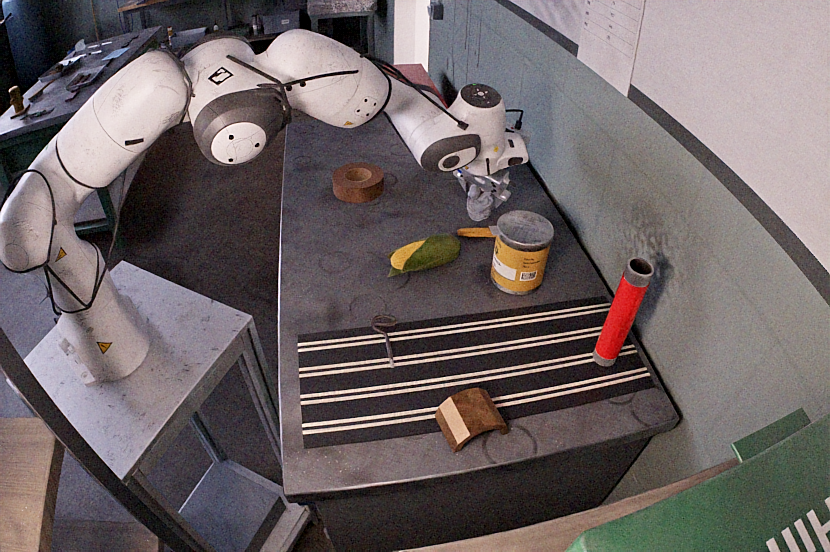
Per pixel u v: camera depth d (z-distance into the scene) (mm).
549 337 880
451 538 993
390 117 902
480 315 917
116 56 2582
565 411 769
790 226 507
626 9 766
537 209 1169
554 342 872
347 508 787
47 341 825
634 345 870
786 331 528
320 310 919
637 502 240
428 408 771
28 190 528
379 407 770
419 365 832
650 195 821
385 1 3666
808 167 461
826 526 141
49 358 795
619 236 946
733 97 569
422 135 845
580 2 921
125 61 2477
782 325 536
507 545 226
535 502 936
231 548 1245
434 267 1011
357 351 850
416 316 914
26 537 372
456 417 720
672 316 794
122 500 605
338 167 1286
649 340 872
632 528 155
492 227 912
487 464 702
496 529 1009
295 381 802
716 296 673
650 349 871
